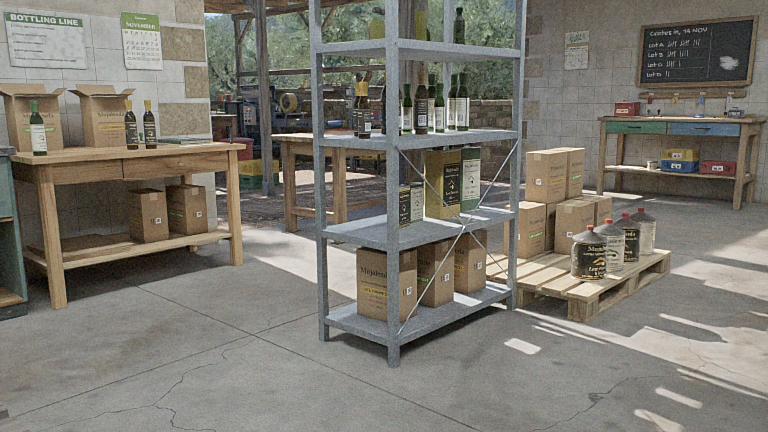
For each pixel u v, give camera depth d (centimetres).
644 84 682.4
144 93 414.9
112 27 394.4
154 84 419.2
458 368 248.9
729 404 219.6
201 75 443.6
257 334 286.5
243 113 1109.1
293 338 281.3
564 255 371.2
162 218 380.2
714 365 251.1
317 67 254.0
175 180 439.2
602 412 214.0
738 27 615.6
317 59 253.5
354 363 254.3
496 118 822.0
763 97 612.0
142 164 348.5
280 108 1042.0
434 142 250.3
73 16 376.8
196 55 438.7
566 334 283.9
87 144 373.4
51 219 315.8
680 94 659.9
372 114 887.5
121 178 341.2
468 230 275.2
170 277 379.7
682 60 653.8
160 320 306.0
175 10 423.7
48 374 247.5
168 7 420.2
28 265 346.3
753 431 202.2
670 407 217.5
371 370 247.6
